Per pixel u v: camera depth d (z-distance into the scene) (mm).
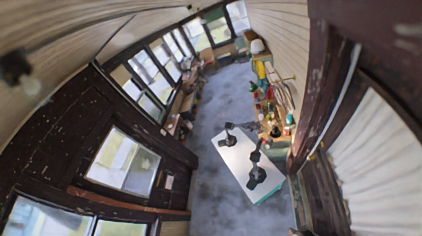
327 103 596
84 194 697
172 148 1996
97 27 449
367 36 182
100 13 350
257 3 1212
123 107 1288
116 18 489
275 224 1410
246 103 3314
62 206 505
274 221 1444
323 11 308
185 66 4367
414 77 99
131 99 1434
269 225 1434
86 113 888
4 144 254
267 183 1196
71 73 727
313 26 414
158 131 1782
